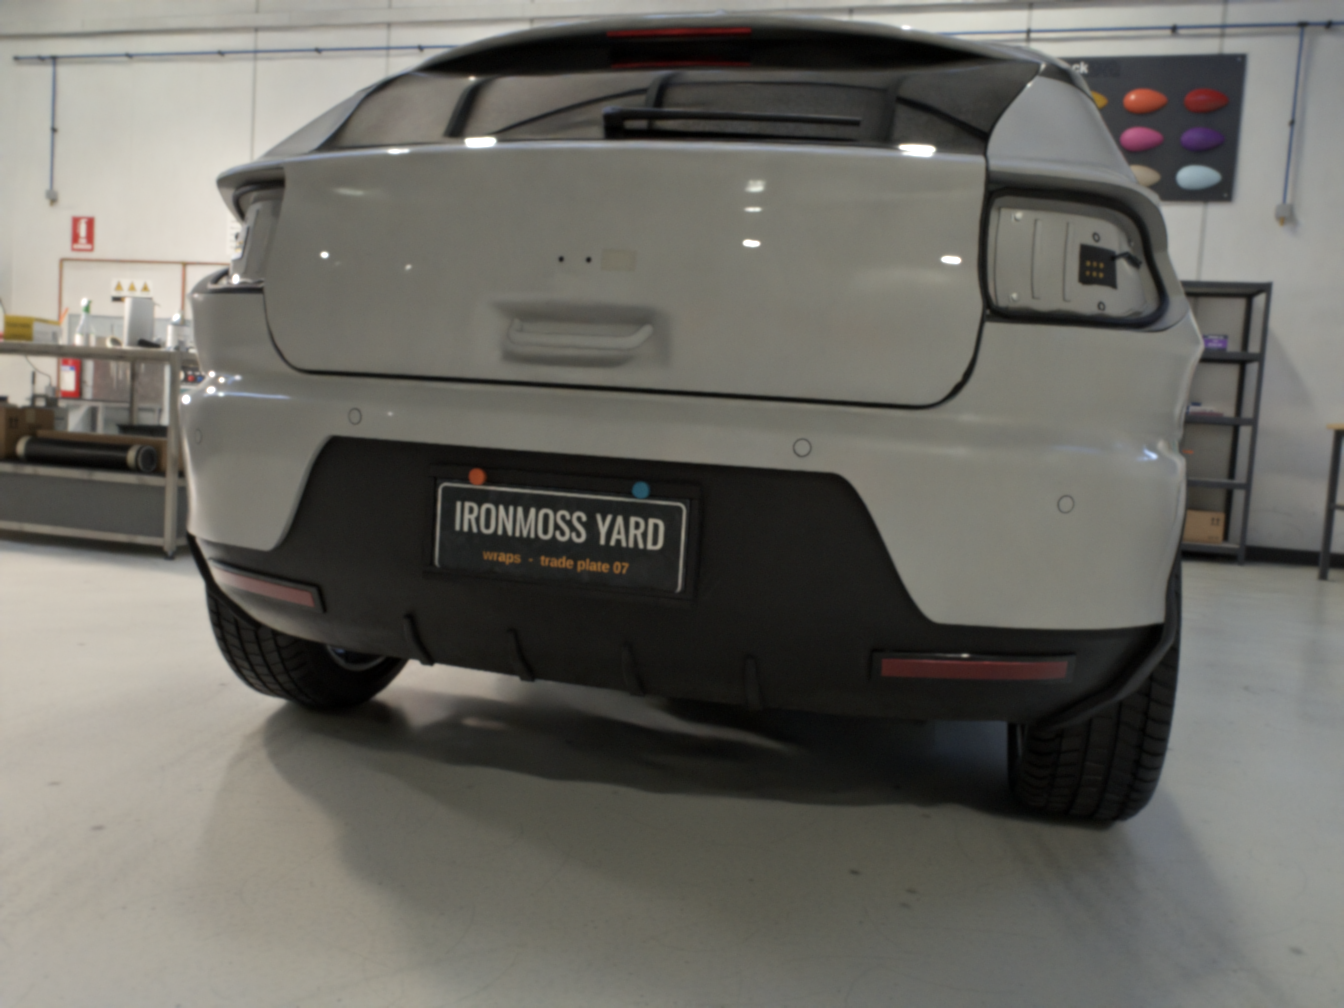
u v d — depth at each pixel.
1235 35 6.810
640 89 2.039
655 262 1.423
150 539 4.161
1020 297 1.449
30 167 9.212
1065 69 1.810
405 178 1.554
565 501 1.461
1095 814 1.825
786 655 1.489
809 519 1.419
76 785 1.778
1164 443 1.611
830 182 1.409
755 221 1.412
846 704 1.546
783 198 1.413
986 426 1.420
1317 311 6.776
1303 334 6.803
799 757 2.184
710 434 1.405
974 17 7.202
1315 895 1.659
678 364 1.444
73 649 2.677
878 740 2.342
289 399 1.613
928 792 2.021
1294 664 3.526
